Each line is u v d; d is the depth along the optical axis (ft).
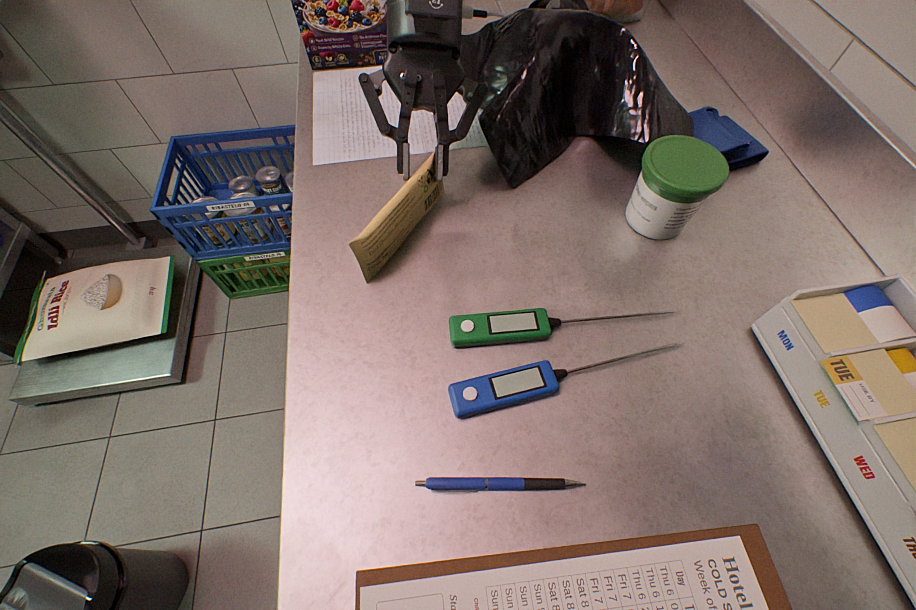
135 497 3.780
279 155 4.549
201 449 3.992
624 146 1.851
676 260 1.539
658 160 1.407
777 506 1.128
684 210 1.433
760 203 1.683
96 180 4.432
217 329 4.634
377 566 1.056
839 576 1.049
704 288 1.478
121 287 4.198
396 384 1.297
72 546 2.699
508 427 1.232
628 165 1.790
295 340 1.371
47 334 4.006
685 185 1.343
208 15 3.355
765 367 1.329
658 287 1.479
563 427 1.232
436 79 1.377
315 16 1.927
